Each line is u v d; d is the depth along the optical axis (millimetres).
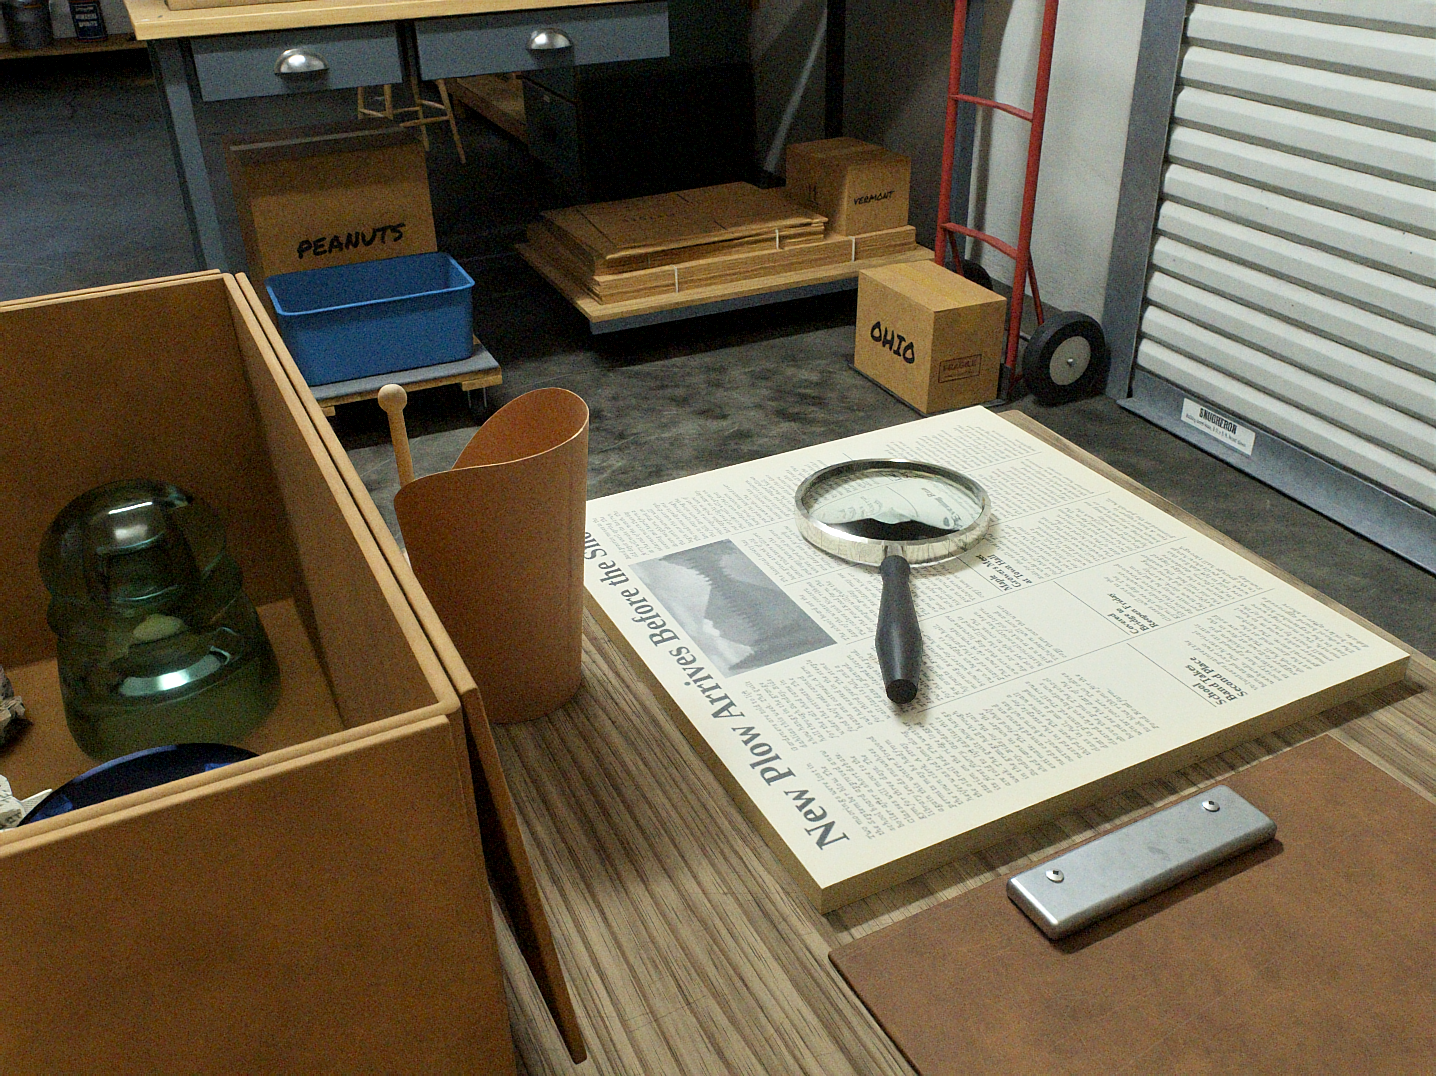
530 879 294
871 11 3590
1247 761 480
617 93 4151
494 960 296
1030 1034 372
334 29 2425
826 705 497
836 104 3681
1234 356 2548
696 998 390
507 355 3208
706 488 660
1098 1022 375
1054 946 401
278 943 254
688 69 4214
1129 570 579
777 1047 374
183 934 244
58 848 227
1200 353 2632
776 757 470
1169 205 2634
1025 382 2824
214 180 4885
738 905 423
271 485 549
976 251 3387
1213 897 417
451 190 4666
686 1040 377
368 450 2739
